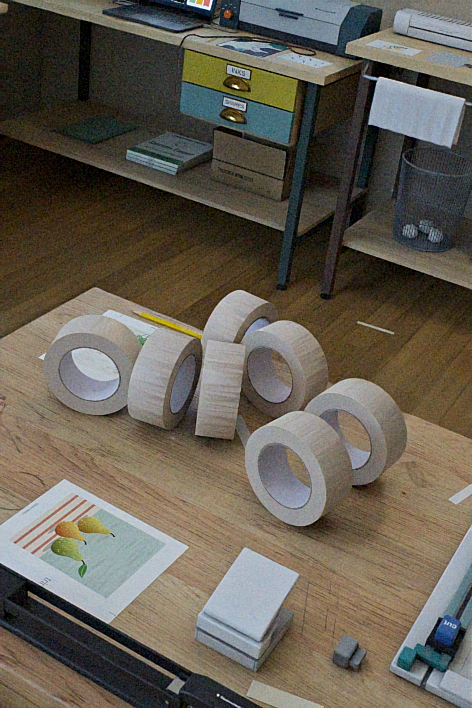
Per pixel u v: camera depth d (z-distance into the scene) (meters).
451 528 1.118
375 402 1.115
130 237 3.581
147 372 1.150
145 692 0.841
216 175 3.587
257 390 1.272
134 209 3.811
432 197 3.400
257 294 3.310
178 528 1.061
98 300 1.485
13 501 1.066
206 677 0.833
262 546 1.052
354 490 1.157
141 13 3.282
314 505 1.046
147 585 0.981
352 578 1.027
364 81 2.950
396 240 3.321
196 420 1.242
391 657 0.938
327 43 3.148
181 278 3.343
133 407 1.171
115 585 0.975
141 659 0.899
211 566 1.016
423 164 3.648
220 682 0.887
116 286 3.233
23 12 4.164
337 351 3.040
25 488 1.087
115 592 0.967
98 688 0.865
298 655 0.926
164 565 1.008
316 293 3.372
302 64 2.991
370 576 1.033
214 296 3.258
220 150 3.529
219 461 1.174
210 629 0.910
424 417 2.774
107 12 3.238
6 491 1.078
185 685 0.828
